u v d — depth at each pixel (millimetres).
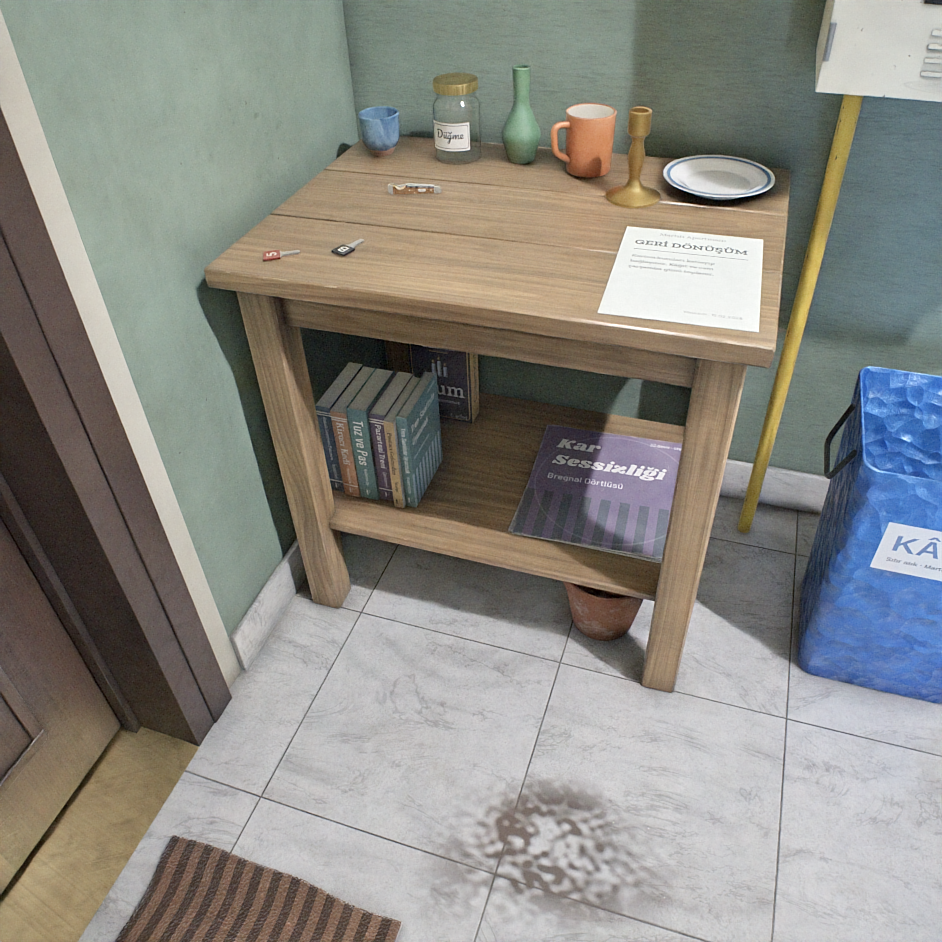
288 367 1233
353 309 1142
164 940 1145
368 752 1368
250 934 1149
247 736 1399
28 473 1004
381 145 1397
